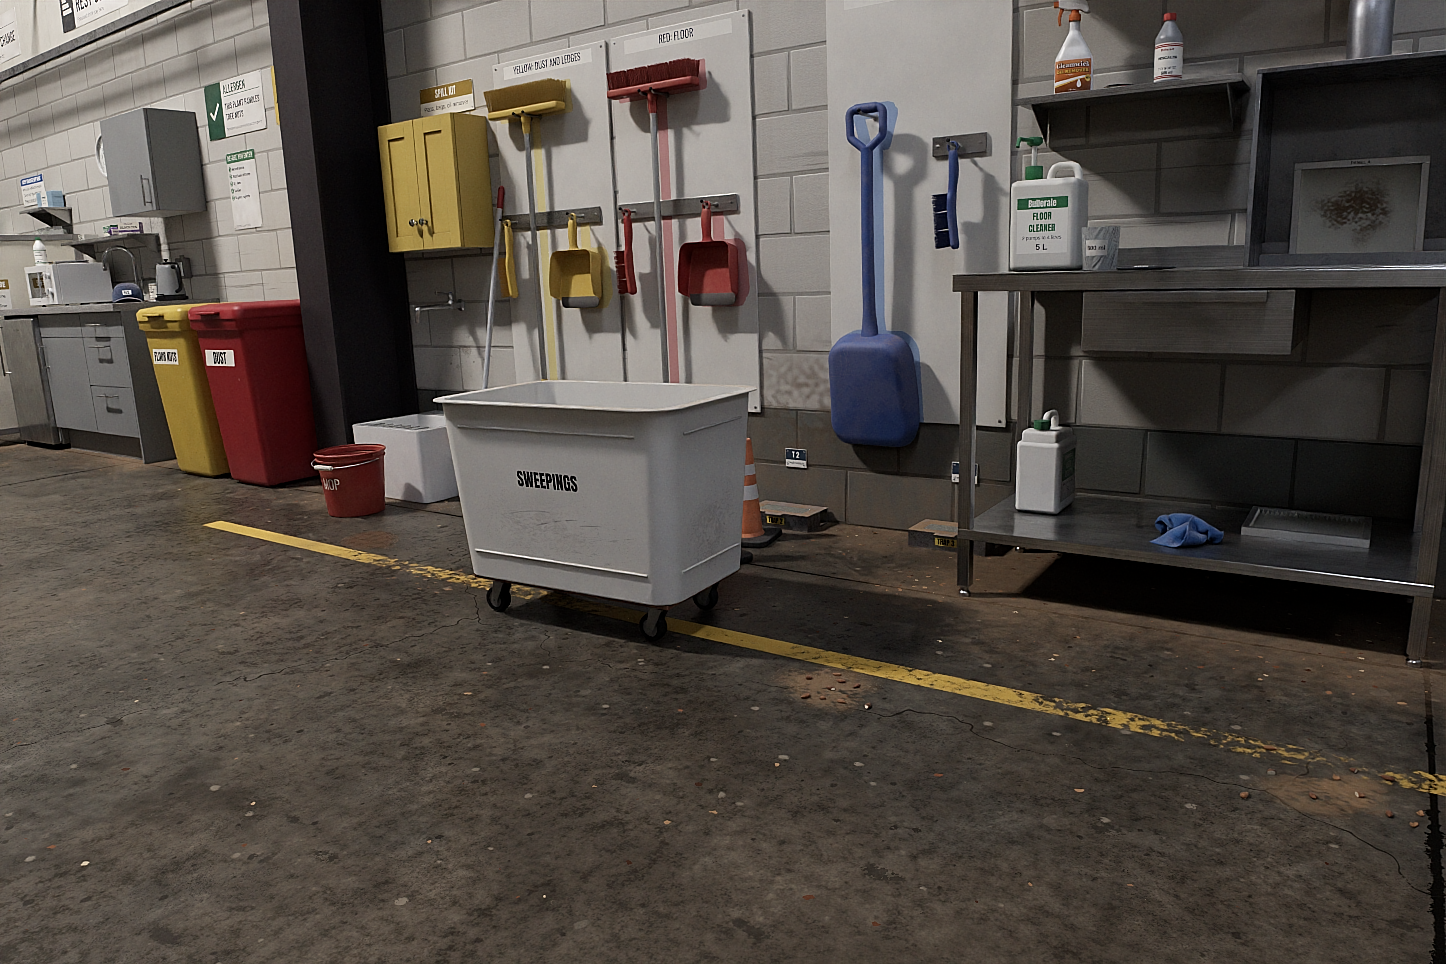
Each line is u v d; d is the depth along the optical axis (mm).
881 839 1605
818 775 1819
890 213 3245
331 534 3735
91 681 2372
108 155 5594
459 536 3637
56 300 6097
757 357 3659
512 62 4053
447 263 4541
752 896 1469
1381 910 1358
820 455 3601
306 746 2002
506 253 4185
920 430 3355
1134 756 1835
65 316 5711
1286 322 2148
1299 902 1388
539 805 1749
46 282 6135
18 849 1639
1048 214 2645
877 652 2393
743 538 3383
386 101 4527
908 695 2145
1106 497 3040
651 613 2492
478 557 2702
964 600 2738
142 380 5416
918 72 3093
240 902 1487
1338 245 2420
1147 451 2942
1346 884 1421
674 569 2404
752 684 2236
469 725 2078
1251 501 2802
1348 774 1727
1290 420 2701
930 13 3032
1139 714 2005
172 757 1967
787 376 3615
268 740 2033
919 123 3126
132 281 6331
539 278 4134
